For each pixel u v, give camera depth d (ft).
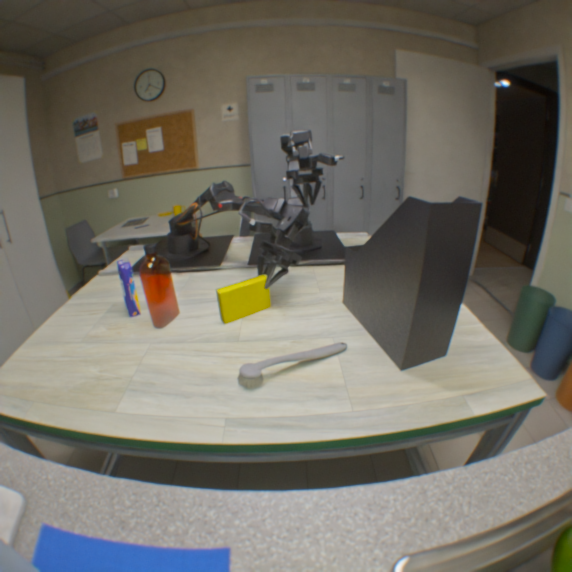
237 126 7.635
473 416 1.413
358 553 0.709
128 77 6.749
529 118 8.241
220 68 6.849
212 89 7.119
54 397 1.591
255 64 6.836
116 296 2.936
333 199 7.204
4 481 0.776
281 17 6.194
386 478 3.557
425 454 3.816
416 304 1.584
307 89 5.983
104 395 1.659
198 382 1.804
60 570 0.528
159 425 1.480
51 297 6.071
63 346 2.115
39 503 0.750
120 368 1.905
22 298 5.060
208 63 6.762
